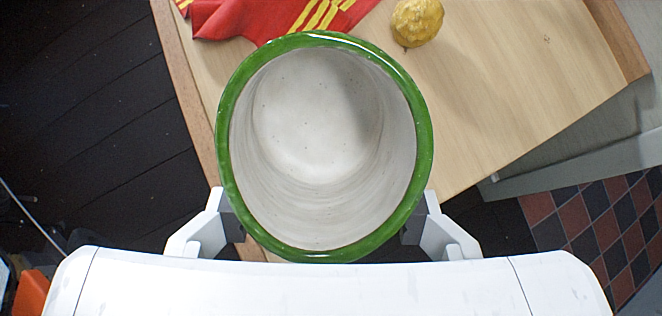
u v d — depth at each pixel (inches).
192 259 4.71
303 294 4.38
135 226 51.61
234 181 5.47
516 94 19.43
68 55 55.84
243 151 6.44
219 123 5.19
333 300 4.33
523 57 19.84
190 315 4.01
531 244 53.27
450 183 18.48
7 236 49.62
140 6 57.69
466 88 19.35
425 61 19.50
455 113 19.09
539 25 20.30
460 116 19.08
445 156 18.70
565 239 53.54
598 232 53.88
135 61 55.93
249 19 18.45
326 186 8.59
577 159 29.60
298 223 6.60
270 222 6.07
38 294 32.96
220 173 5.39
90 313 3.77
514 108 19.29
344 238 6.13
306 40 4.95
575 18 20.60
